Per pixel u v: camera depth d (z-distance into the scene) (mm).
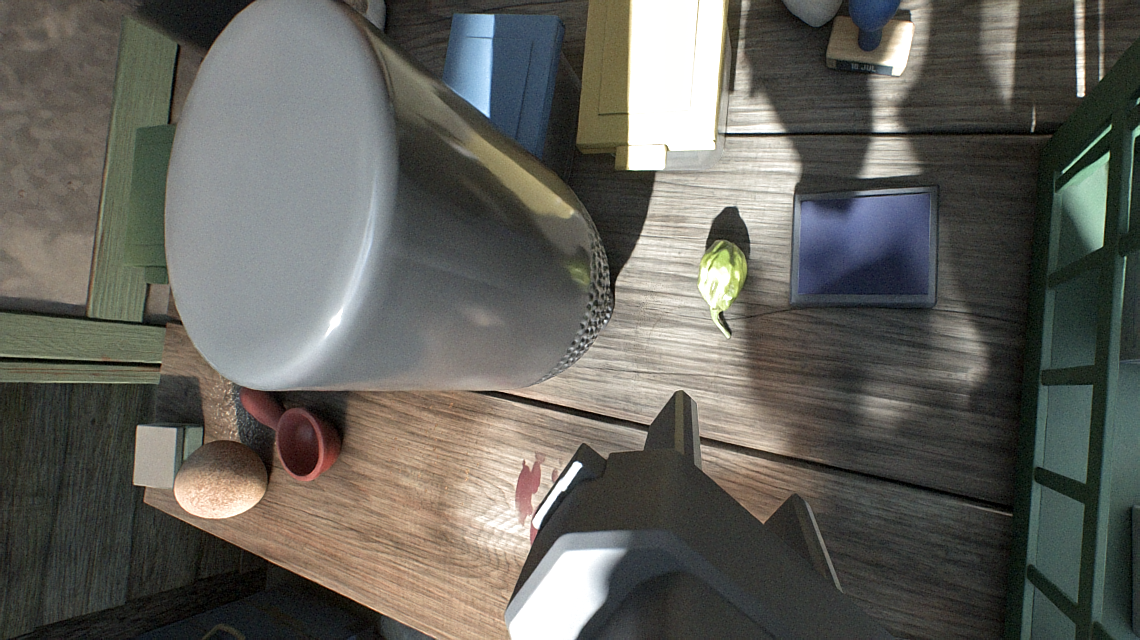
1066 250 288
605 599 91
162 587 1522
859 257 321
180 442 545
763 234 356
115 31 576
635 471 100
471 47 371
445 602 436
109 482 1383
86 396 1325
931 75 323
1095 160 234
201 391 573
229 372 164
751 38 366
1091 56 293
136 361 618
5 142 509
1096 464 207
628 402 386
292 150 158
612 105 326
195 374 578
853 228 323
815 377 338
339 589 481
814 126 348
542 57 349
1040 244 286
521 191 214
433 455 450
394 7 497
